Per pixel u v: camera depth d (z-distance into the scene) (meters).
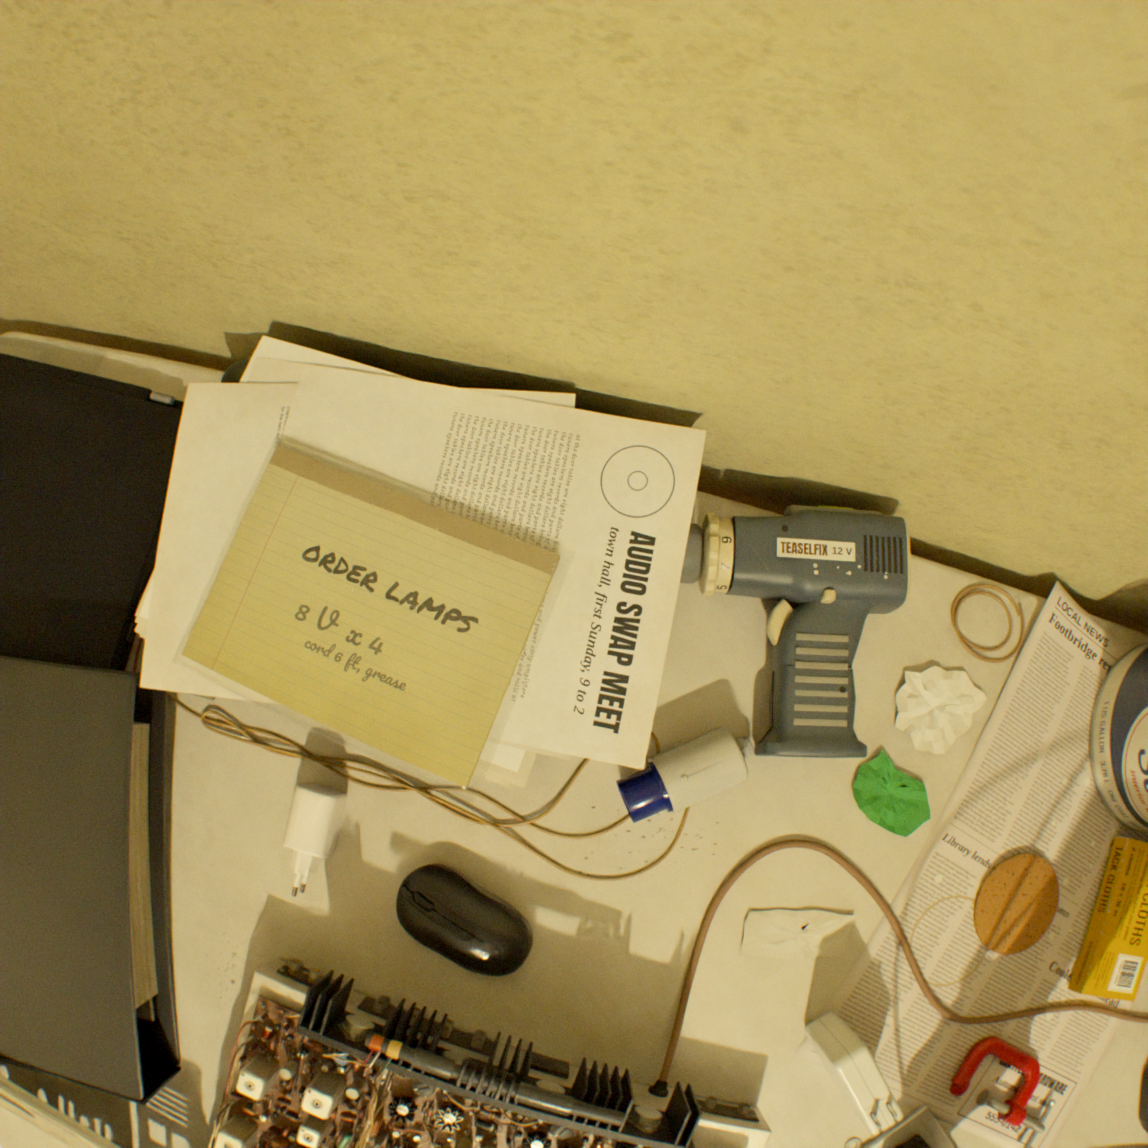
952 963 0.549
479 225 0.405
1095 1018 0.531
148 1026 0.533
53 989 0.472
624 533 0.524
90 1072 0.461
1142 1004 0.531
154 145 0.377
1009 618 0.603
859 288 0.363
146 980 0.521
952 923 0.556
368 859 0.572
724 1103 0.520
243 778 0.583
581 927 0.561
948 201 0.283
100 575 0.588
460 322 0.518
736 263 0.377
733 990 0.550
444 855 0.572
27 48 0.298
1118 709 0.547
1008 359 0.370
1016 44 0.196
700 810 0.578
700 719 0.592
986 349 0.370
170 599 0.518
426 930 0.533
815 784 0.581
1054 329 0.331
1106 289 0.287
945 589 0.610
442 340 0.551
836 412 0.489
